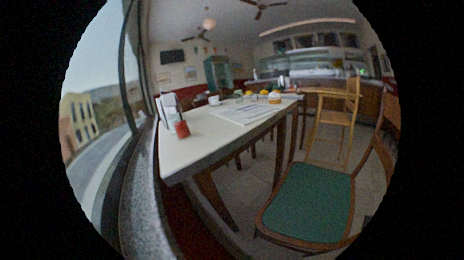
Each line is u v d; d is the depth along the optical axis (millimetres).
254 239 355
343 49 1384
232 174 1005
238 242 352
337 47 1557
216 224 506
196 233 230
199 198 753
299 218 176
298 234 125
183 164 144
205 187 231
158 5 699
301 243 94
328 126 1362
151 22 1077
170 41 2247
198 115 477
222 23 2078
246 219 521
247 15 1755
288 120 2038
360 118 843
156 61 2174
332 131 1186
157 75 2289
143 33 936
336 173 250
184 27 1837
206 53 3122
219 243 339
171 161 154
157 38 1811
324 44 1926
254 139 339
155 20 1085
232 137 205
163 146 215
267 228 188
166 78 2483
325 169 302
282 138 501
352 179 172
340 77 1064
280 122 459
